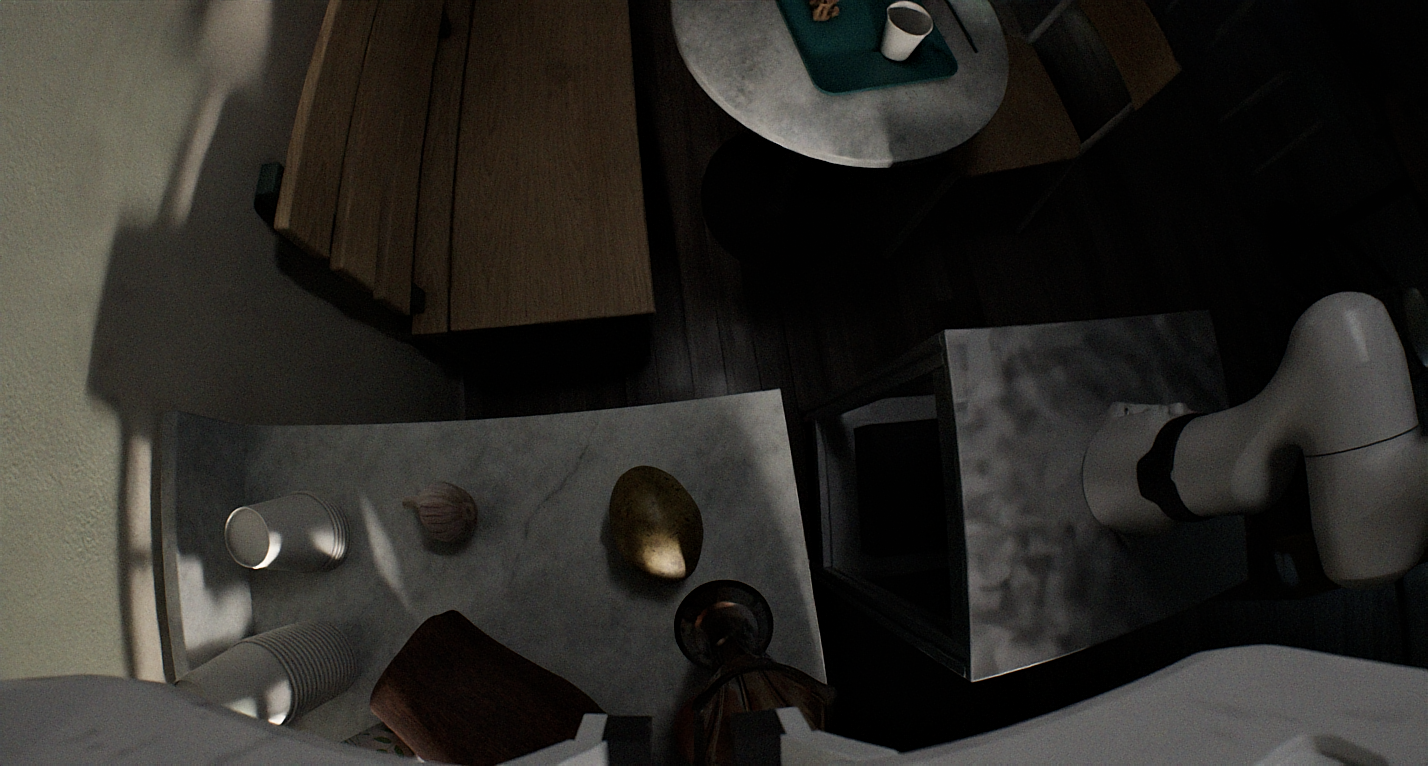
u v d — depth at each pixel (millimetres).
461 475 452
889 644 1176
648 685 396
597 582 429
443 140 1104
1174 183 1814
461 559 423
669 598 429
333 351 696
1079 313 1568
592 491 460
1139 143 1867
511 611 410
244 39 520
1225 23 2155
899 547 1054
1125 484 527
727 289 1508
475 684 300
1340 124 2179
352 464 442
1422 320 1187
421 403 984
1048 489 583
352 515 423
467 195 1062
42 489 207
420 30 966
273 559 318
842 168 1684
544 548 436
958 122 860
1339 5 2802
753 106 834
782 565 448
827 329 1488
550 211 1064
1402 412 246
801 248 1544
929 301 1543
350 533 414
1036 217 1685
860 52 890
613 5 1280
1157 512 490
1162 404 634
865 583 928
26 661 138
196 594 305
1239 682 51
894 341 1490
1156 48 977
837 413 1165
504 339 1043
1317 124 1524
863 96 861
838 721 1089
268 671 267
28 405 212
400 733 275
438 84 1157
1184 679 59
